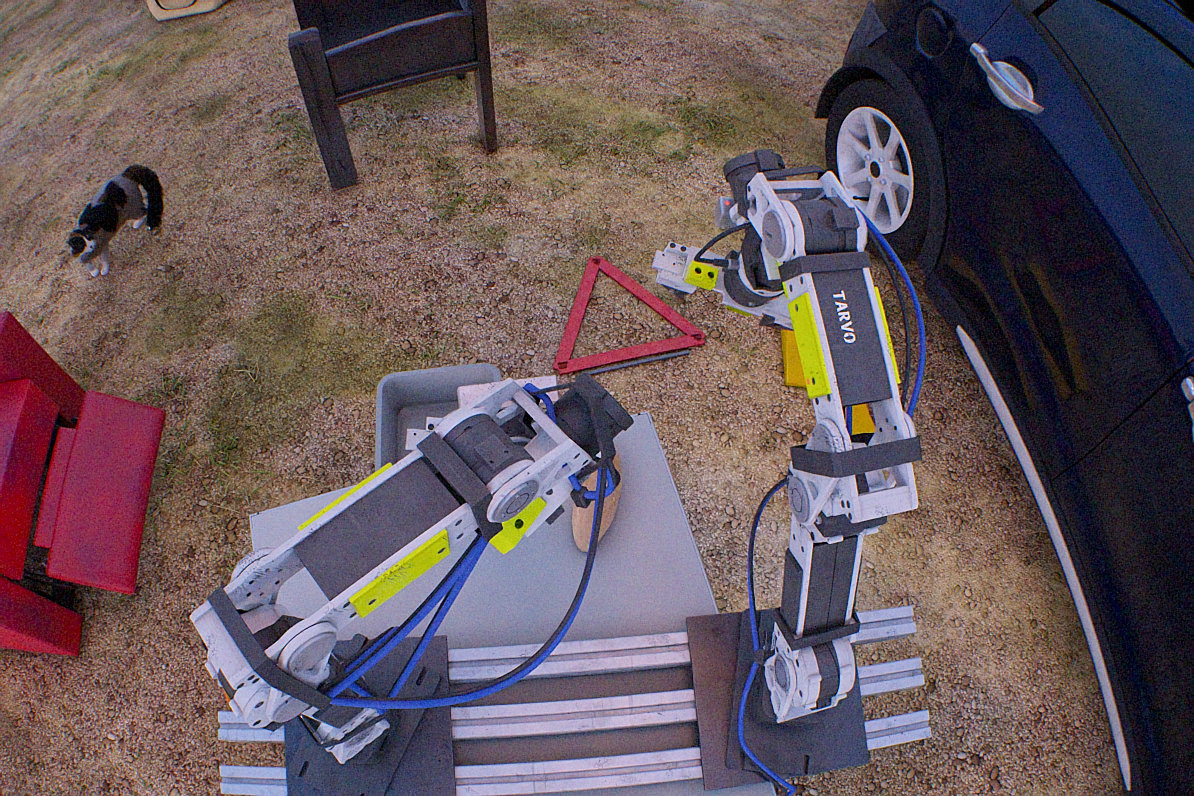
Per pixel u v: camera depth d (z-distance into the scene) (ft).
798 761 2.849
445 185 7.253
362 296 6.713
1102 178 3.393
